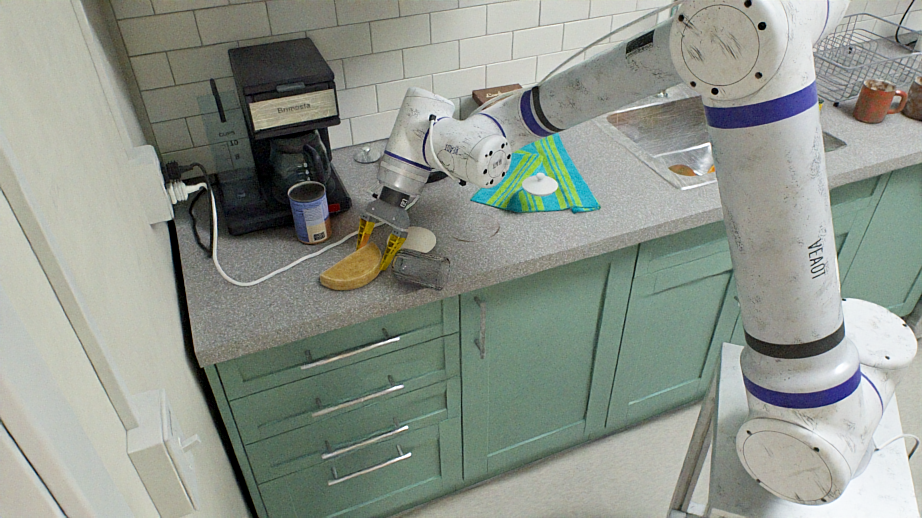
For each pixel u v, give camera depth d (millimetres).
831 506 1150
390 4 1593
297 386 1392
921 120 1860
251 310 1274
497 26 1735
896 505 1150
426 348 1480
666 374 1962
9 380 350
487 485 2010
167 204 1210
